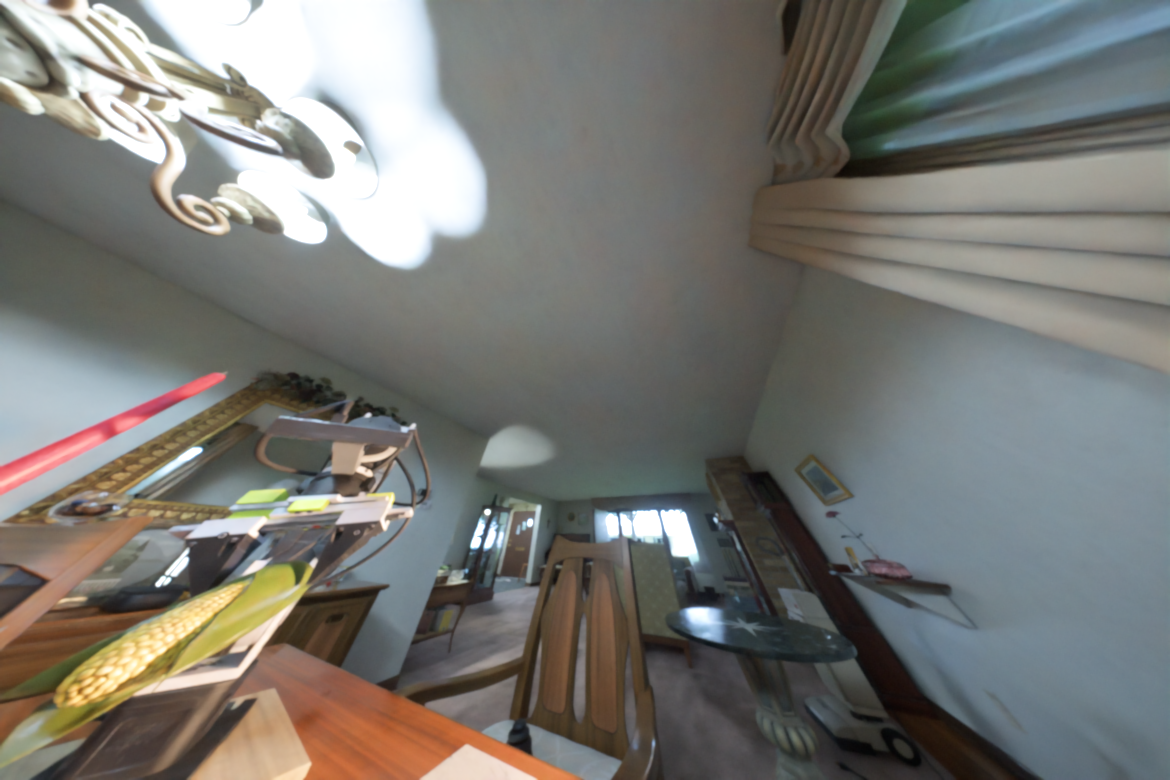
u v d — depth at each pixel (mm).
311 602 1030
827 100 491
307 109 519
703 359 1669
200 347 1255
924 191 424
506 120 743
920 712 1353
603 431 2761
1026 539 691
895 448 994
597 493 6087
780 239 821
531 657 747
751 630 895
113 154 828
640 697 574
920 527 1018
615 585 824
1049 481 605
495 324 1439
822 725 1192
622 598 2253
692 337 1496
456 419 2568
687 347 1572
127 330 1090
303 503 261
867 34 415
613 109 720
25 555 415
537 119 740
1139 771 642
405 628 1616
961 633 1016
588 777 483
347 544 250
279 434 237
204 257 1128
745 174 839
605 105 714
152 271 1194
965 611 960
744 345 1546
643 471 4205
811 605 1454
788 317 1341
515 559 6528
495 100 710
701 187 872
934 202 413
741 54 635
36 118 760
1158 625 526
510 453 3507
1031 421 596
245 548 233
